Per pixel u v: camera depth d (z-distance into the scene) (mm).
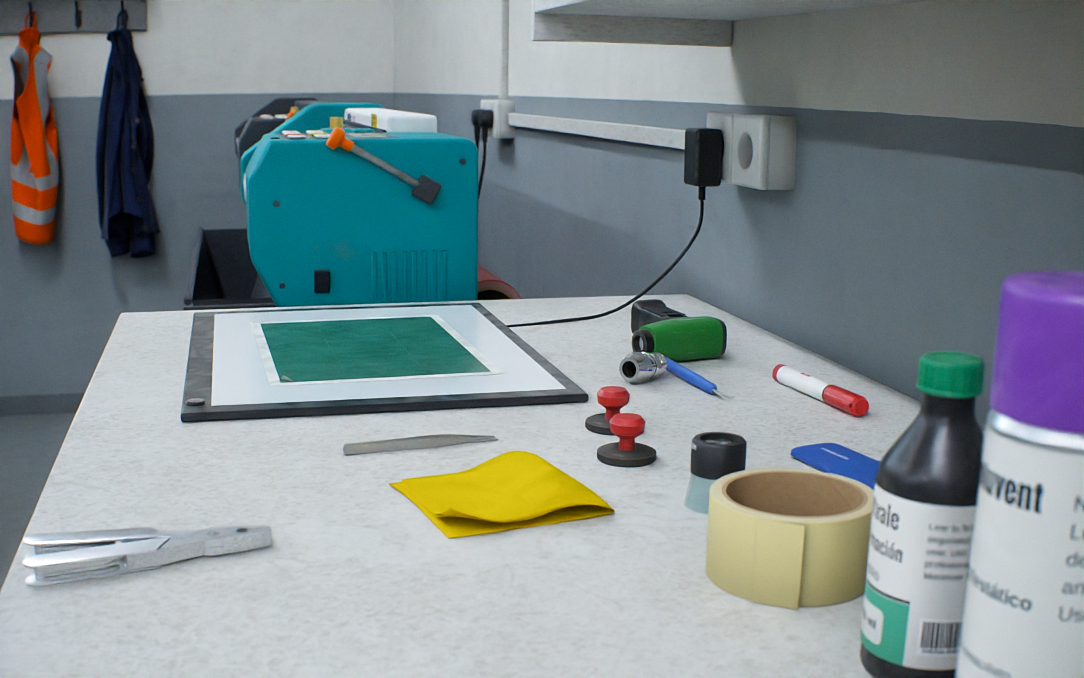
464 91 3092
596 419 960
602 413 979
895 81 1100
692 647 582
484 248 2925
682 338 1185
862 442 930
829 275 1249
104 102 4035
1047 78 883
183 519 743
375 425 962
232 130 4284
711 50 1522
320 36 4292
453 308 1428
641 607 628
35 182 4056
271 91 4290
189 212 4306
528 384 1068
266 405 986
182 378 1106
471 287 1602
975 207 988
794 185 1317
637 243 1837
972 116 984
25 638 569
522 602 633
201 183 4296
